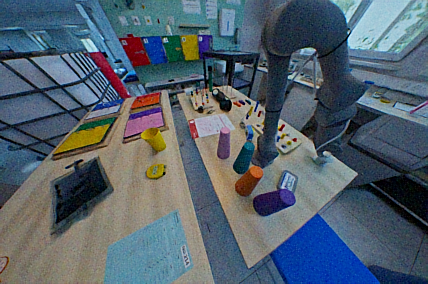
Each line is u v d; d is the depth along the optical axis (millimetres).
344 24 130
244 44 2012
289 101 1496
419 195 838
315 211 330
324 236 471
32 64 644
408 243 711
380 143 603
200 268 212
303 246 451
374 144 620
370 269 611
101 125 557
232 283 629
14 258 210
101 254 224
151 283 196
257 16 1740
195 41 1534
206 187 1093
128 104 793
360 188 1032
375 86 997
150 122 557
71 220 268
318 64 1350
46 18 3533
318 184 394
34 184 339
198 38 1520
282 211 335
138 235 251
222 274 659
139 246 236
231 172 442
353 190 1021
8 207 285
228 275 655
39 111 776
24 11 3227
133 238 246
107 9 1084
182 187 342
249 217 326
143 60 1444
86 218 273
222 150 442
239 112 781
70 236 244
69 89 807
